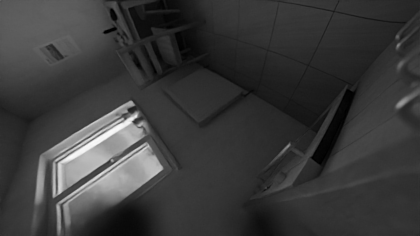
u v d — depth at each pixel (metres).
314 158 0.328
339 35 0.583
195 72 1.562
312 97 0.903
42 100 1.404
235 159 0.952
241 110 1.253
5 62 1.046
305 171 0.299
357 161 0.125
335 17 0.552
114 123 1.402
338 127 0.381
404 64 0.162
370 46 0.506
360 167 0.113
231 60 1.344
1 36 0.964
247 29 0.995
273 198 0.334
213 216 0.734
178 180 0.884
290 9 0.691
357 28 0.509
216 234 0.675
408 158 0.073
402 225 0.088
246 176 0.869
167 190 0.845
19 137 1.179
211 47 1.461
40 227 0.737
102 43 1.549
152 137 1.239
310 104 0.945
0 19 0.923
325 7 0.560
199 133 1.120
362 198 0.106
